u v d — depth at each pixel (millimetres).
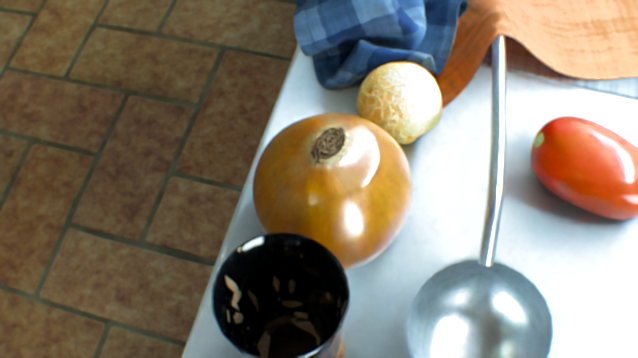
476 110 507
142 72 1658
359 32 491
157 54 1680
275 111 511
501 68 458
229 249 465
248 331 429
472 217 470
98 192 1520
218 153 1554
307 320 436
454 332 433
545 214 470
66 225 1489
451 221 469
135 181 1529
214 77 1646
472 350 430
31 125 1603
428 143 496
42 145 1578
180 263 1443
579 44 529
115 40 1705
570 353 427
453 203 475
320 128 409
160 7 1746
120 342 1371
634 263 452
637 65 520
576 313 439
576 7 545
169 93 1628
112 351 1363
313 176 400
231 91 1625
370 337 437
